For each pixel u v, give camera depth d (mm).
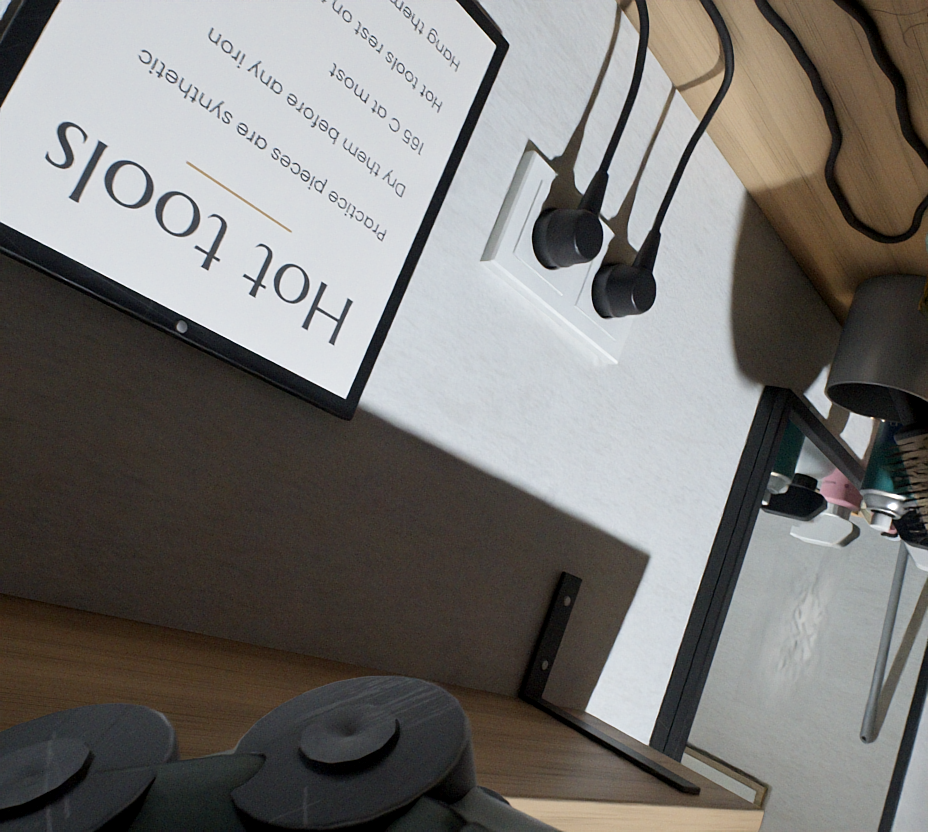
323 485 400
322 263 369
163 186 313
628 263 538
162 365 334
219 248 333
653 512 624
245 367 349
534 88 468
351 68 366
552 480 529
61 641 270
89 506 321
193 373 344
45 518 310
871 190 590
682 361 624
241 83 330
